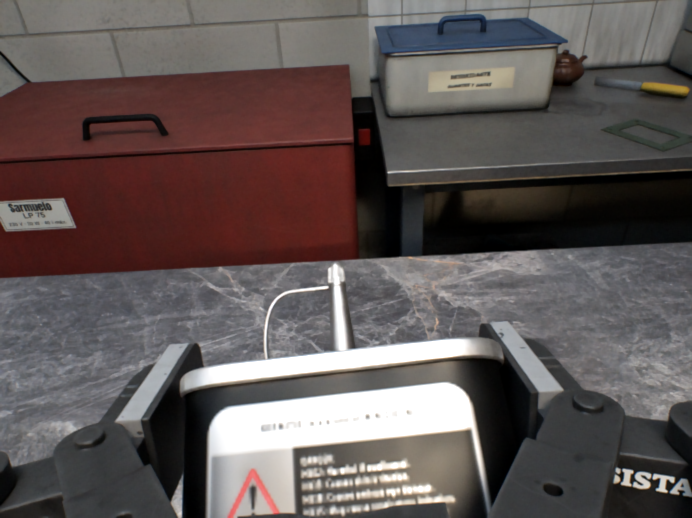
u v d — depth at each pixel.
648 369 0.556
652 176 0.897
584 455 0.073
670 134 0.898
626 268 0.709
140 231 0.923
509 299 0.666
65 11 1.178
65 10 1.177
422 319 0.643
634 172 0.840
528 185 0.904
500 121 0.998
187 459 0.103
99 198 0.883
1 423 0.540
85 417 0.541
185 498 0.100
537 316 0.636
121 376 0.588
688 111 0.990
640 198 1.488
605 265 0.717
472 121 1.006
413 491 0.093
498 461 0.096
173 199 0.887
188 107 1.005
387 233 1.460
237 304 0.687
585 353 0.580
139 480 0.073
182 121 0.936
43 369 0.604
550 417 0.089
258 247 0.948
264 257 0.961
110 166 0.849
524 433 0.104
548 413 0.090
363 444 0.097
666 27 1.212
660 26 1.210
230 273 0.748
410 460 0.096
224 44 1.225
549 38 0.974
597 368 0.561
